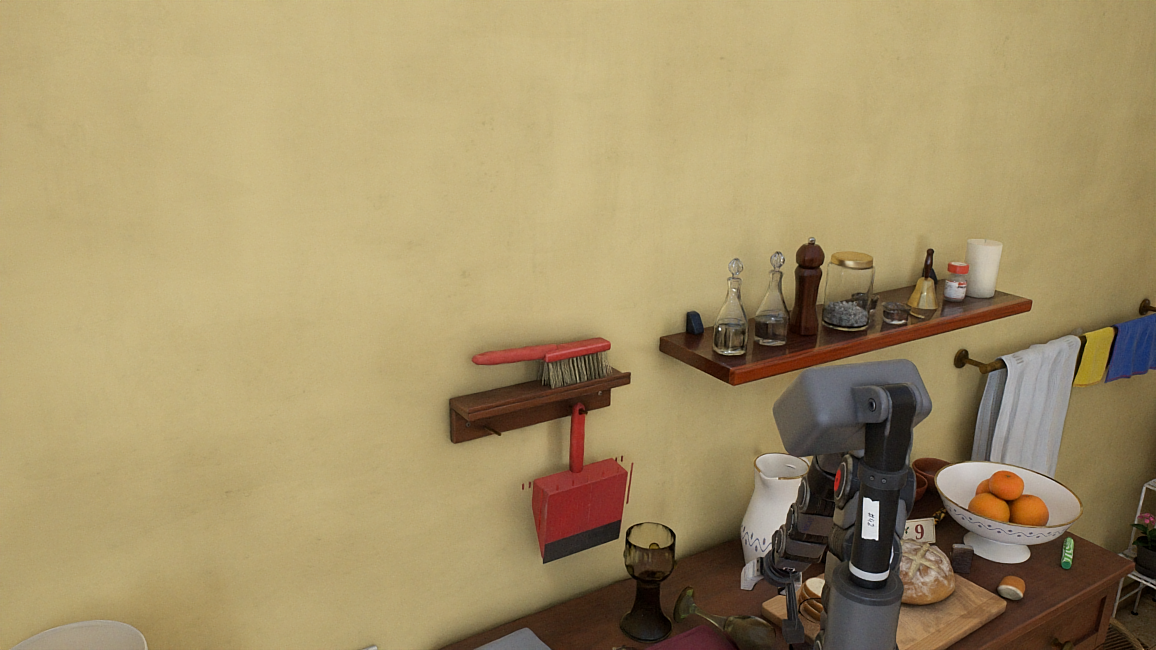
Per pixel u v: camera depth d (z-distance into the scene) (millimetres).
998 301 1849
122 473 1166
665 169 1507
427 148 1269
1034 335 2292
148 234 1104
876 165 1789
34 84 999
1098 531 2824
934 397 2125
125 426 1152
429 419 1393
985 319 1788
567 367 1451
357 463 1347
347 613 1410
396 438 1371
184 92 1082
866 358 1944
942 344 2083
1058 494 1826
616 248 1497
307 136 1175
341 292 1259
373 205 1249
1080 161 2184
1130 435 2758
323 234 1222
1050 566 1771
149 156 1081
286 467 1287
